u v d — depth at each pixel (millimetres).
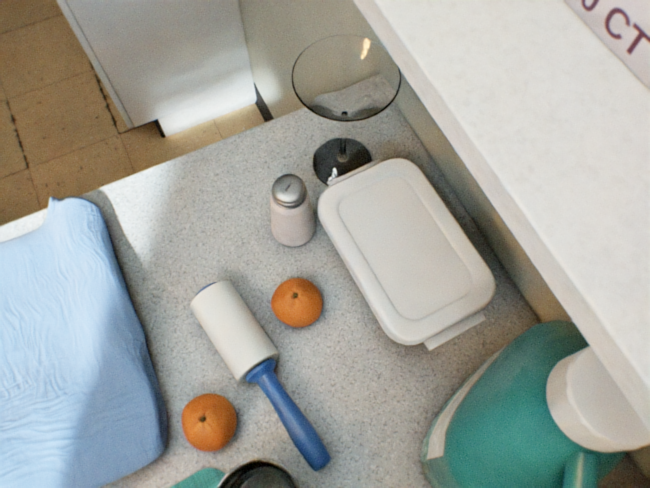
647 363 184
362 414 618
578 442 368
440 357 643
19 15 2070
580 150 218
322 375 635
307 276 685
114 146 1832
